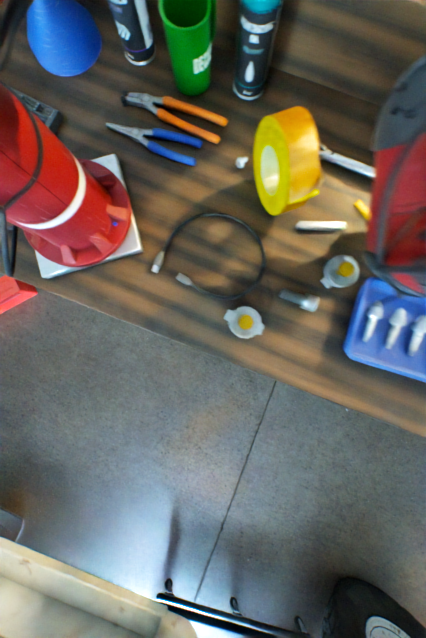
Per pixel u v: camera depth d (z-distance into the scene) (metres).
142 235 0.394
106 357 1.263
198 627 1.110
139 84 0.405
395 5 0.290
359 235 0.392
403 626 1.040
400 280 0.170
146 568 1.216
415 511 1.219
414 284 0.154
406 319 0.383
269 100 0.403
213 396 1.250
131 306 0.389
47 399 1.256
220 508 1.226
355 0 0.298
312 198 0.395
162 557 1.218
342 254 0.391
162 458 1.239
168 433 1.244
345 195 0.395
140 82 0.406
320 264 0.390
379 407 0.380
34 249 0.395
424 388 0.381
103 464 1.239
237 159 0.388
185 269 0.391
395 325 0.367
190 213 0.395
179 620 0.730
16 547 0.753
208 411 1.247
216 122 0.394
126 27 0.355
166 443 1.242
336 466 1.231
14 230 0.363
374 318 0.366
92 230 0.343
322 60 0.369
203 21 0.309
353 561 1.211
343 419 1.241
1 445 1.247
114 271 0.392
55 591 0.729
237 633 1.109
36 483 1.238
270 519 1.222
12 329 1.272
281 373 0.383
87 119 0.403
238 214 0.395
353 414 1.242
